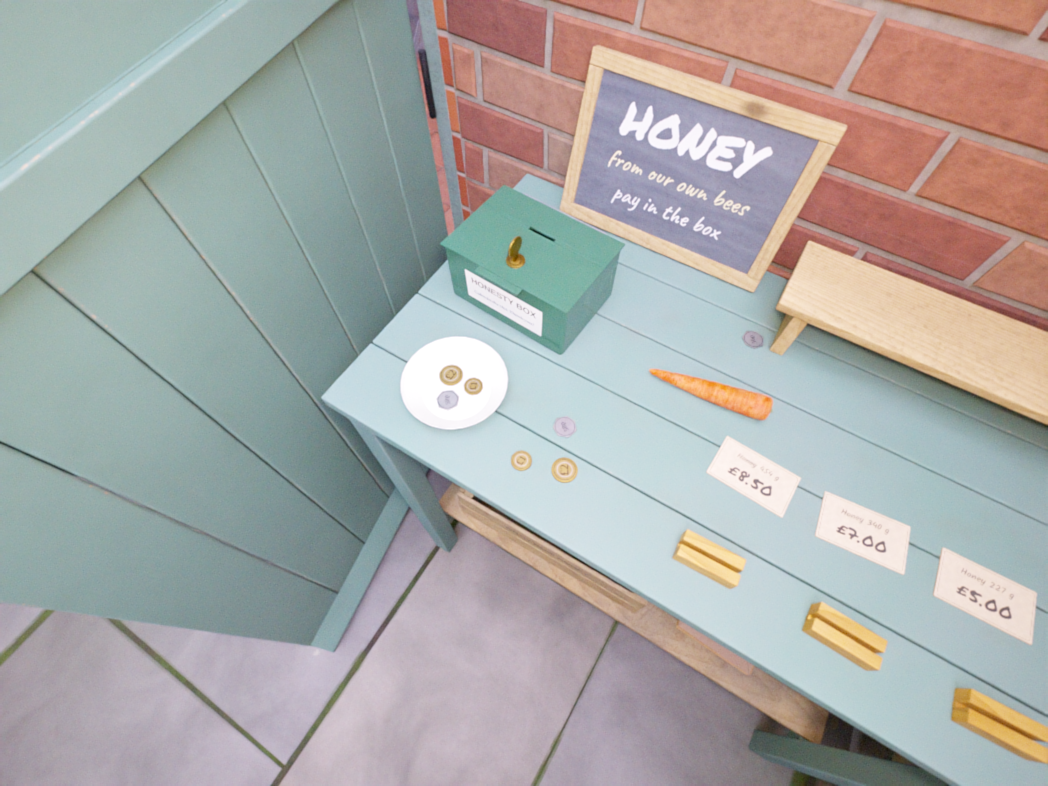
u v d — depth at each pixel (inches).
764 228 24.10
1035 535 20.30
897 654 18.24
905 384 23.63
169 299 19.53
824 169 22.69
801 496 21.03
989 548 20.05
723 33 20.59
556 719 42.64
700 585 19.34
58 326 16.16
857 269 22.73
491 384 23.33
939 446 22.13
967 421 22.72
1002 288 22.36
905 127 19.79
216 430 24.06
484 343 23.48
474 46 27.26
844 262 22.93
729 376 23.95
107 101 14.89
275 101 21.17
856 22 18.18
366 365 24.02
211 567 26.91
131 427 19.77
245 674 44.15
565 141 28.62
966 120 18.65
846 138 21.15
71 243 15.75
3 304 14.61
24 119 13.73
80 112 14.62
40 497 17.36
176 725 42.35
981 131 18.73
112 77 15.35
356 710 42.88
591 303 23.80
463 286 24.88
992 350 20.66
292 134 22.59
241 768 40.97
